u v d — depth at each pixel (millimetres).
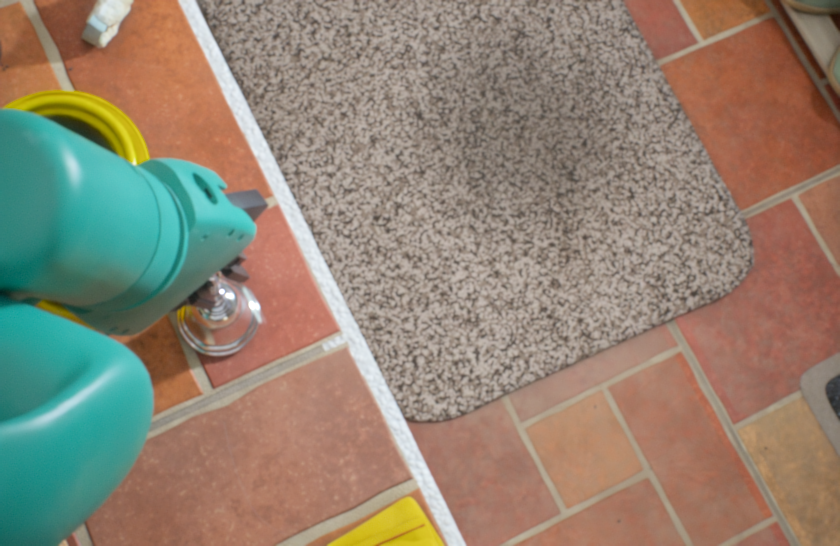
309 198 1622
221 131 980
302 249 961
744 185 1695
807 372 1625
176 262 679
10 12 992
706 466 1579
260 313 942
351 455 918
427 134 1665
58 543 529
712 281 1643
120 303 658
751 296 1650
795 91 1743
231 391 925
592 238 1645
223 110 986
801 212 1693
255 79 1664
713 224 1667
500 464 1555
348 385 933
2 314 555
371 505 910
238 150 977
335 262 1601
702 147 1697
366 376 937
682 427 1591
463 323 1595
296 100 1661
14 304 566
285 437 917
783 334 1639
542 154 1672
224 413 918
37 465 491
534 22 1727
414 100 1677
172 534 890
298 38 1687
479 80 1694
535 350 1594
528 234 1638
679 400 1600
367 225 1620
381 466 918
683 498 1565
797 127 1727
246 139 982
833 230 1688
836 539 1568
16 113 556
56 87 978
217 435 913
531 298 1613
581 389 1592
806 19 1696
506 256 1626
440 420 1561
